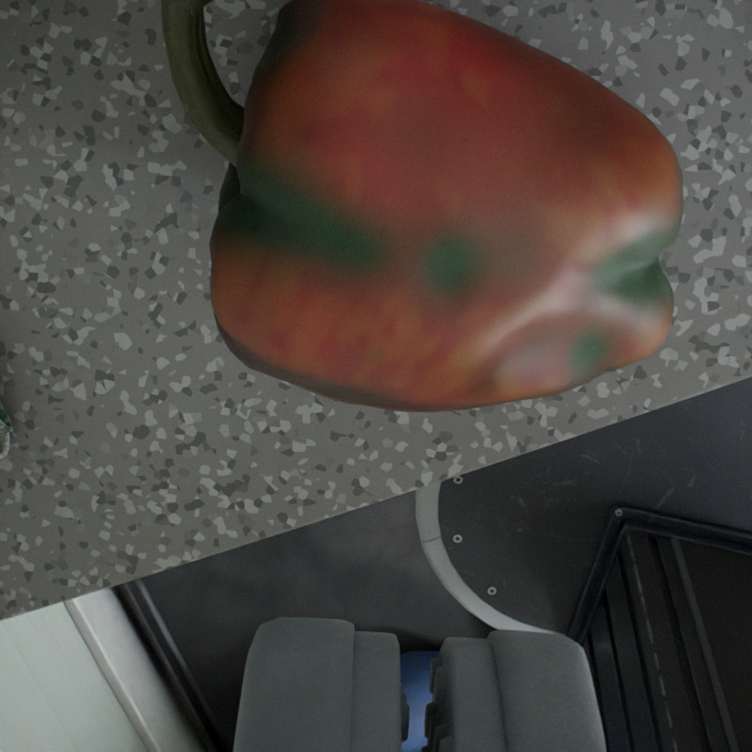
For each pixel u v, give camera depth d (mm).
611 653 996
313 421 319
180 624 1405
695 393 312
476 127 225
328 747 87
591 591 1082
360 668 96
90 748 1239
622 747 905
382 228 225
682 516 1062
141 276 307
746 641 931
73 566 336
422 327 230
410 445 320
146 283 308
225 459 323
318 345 231
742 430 1034
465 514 1069
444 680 98
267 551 1368
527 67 234
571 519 1067
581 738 90
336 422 319
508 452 320
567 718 92
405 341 231
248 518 329
